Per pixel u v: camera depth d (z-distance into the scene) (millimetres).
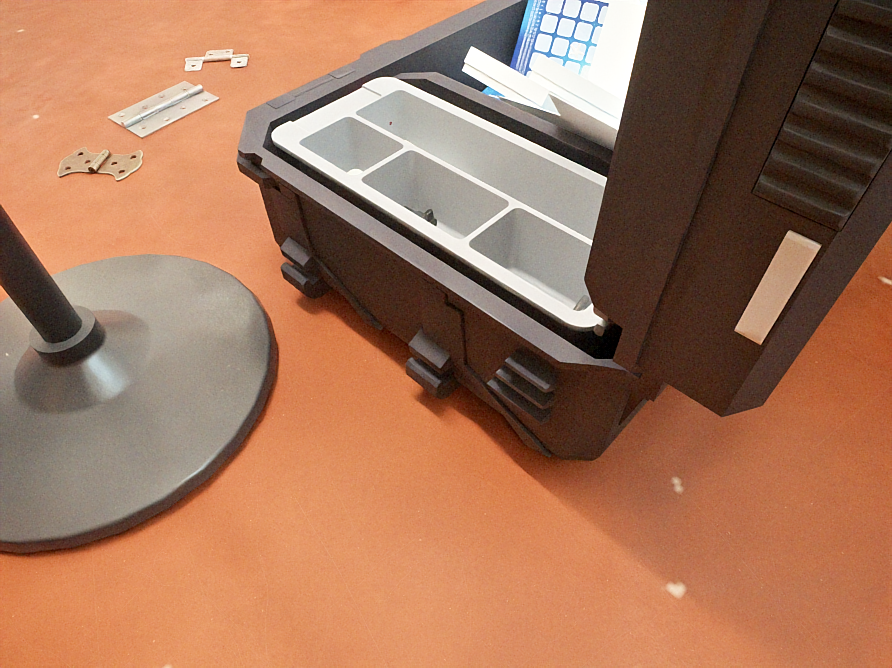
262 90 701
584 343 328
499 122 431
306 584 340
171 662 314
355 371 436
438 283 322
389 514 366
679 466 385
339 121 425
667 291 208
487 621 326
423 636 322
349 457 391
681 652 315
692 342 213
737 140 161
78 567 347
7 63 757
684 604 331
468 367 369
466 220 403
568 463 387
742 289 186
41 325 363
